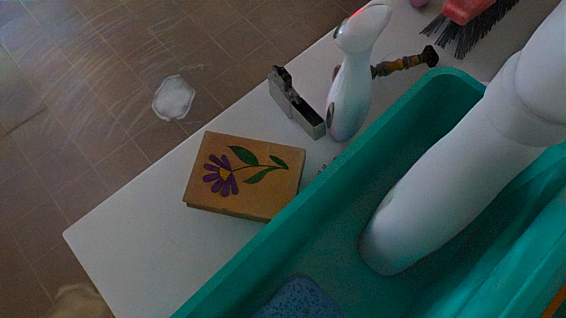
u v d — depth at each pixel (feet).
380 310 1.047
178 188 1.219
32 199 4.168
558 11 0.334
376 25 0.817
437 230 0.691
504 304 0.502
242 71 4.704
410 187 0.699
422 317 0.825
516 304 0.491
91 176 4.245
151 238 1.160
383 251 0.901
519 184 1.049
